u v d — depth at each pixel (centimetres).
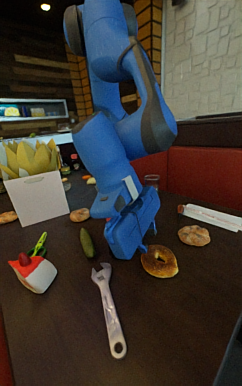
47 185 68.3
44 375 27.6
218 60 236.8
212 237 53.0
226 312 33.2
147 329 31.7
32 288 39.6
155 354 28.4
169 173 122.8
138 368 27.1
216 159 95.6
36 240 60.0
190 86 274.5
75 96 422.0
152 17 252.5
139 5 258.1
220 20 224.6
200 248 49.1
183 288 38.3
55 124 408.4
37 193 67.5
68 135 139.5
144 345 29.6
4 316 36.6
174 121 32.5
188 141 107.5
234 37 219.0
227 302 34.9
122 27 37.7
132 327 32.2
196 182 109.3
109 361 28.2
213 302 35.1
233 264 43.1
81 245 55.3
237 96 234.9
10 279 45.4
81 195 94.6
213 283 38.8
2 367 52.1
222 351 28.2
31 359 29.5
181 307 34.7
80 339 31.3
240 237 51.9
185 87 279.3
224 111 252.4
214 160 96.6
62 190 71.9
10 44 322.2
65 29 47.4
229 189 96.0
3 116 349.8
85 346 30.2
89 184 110.6
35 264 40.9
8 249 57.0
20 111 387.2
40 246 55.3
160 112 30.4
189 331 30.9
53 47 367.7
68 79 403.0
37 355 29.9
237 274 40.5
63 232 63.0
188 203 74.5
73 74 405.9
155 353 28.5
